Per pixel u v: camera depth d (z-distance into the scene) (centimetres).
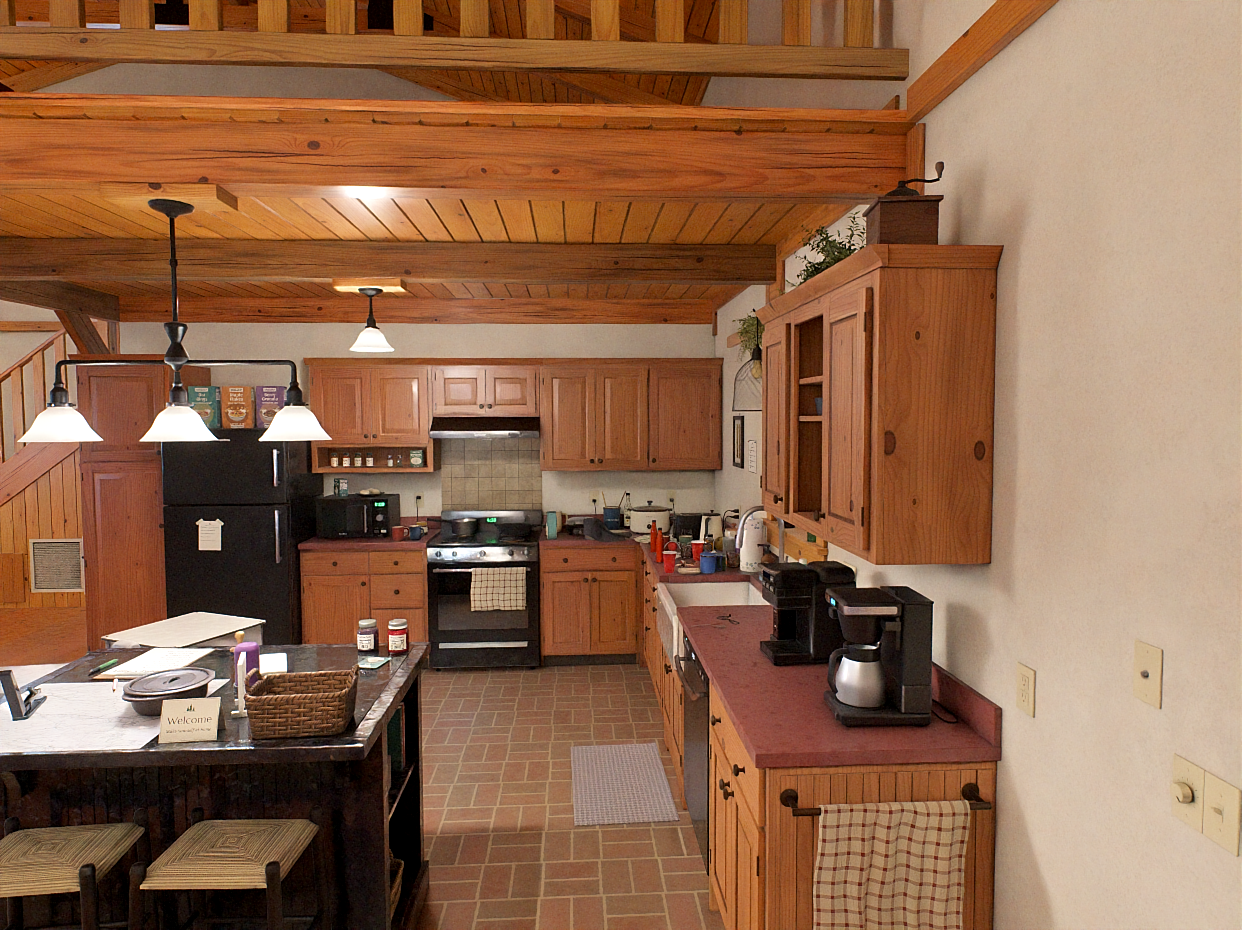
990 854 201.0
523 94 788.5
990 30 192.6
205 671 230.8
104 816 223.3
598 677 523.5
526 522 587.2
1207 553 133.1
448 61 240.7
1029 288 184.5
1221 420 130.1
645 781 372.4
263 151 235.1
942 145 227.4
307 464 546.8
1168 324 141.5
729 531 474.6
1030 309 184.2
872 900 191.3
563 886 290.3
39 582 725.0
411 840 281.5
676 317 592.0
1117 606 155.4
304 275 391.5
